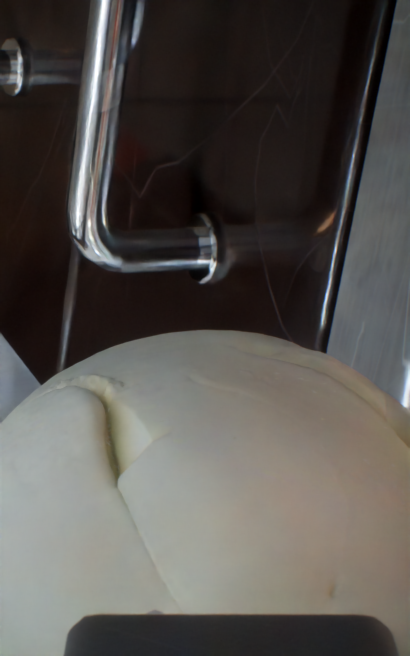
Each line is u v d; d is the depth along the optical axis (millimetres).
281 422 282
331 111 478
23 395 986
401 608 268
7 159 685
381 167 454
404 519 275
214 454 274
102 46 500
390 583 269
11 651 273
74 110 626
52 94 643
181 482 272
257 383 290
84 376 300
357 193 475
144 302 587
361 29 462
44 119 651
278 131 503
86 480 278
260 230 515
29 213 670
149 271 538
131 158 588
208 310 547
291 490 271
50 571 272
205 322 550
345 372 299
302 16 488
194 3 542
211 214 541
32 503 279
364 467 279
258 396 286
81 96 509
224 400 285
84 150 513
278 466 274
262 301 517
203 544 266
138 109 581
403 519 275
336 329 479
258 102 512
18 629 272
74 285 642
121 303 603
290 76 495
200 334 309
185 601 265
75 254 637
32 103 660
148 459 276
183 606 265
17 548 277
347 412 288
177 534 268
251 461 274
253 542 266
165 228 570
